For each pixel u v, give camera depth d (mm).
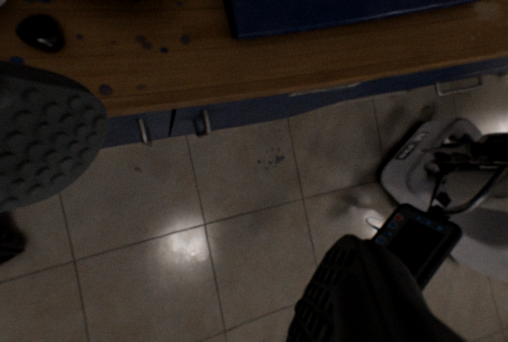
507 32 455
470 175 1146
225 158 1252
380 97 1471
